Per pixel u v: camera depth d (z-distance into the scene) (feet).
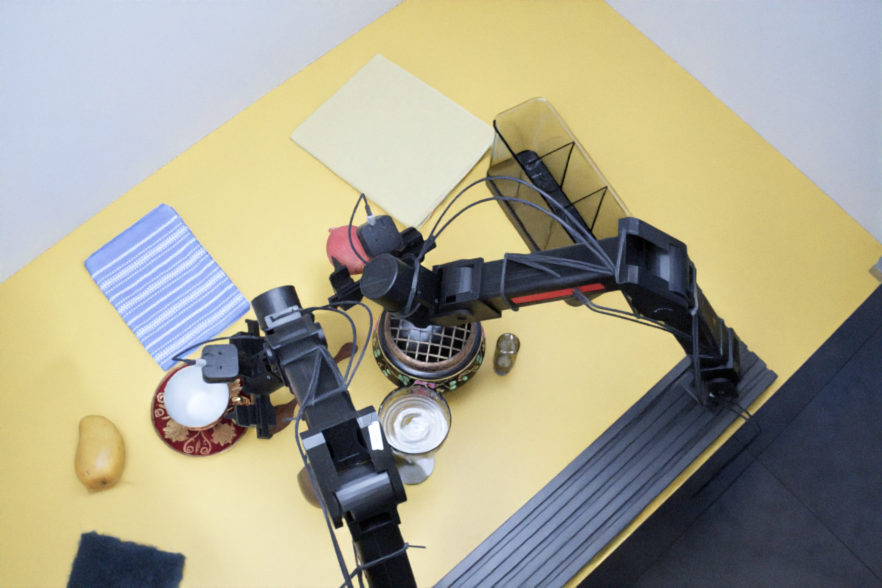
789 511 7.793
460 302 4.436
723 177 5.965
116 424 5.240
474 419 5.331
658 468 5.126
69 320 5.455
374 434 3.814
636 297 4.147
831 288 5.709
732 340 4.856
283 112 6.020
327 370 4.139
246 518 5.080
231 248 5.660
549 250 4.318
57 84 4.744
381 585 4.083
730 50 5.830
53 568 4.934
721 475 7.890
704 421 5.232
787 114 5.792
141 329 5.408
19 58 4.446
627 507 5.065
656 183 5.929
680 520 7.740
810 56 5.366
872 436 8.057
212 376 4.640
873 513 7.806
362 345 5.467
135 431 5.230
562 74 6.204
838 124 5.518
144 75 5.155
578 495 5.058
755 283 5.702
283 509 5.106
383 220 4.674
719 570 7.596
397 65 6.181
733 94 6.052
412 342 5.249
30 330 5.422
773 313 5.634
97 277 5.511
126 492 5.103
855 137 5.476
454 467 5.227
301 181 5.842
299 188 5.823
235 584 4.949
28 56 4.478
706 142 6.056
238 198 5.784
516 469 5.235
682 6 5.910
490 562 4.912
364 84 6.026
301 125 5.942
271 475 5.172
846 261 5.781
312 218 5.752
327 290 5.584
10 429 5.202
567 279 4.215
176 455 5.190
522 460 5.254
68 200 5.441
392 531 3.964
